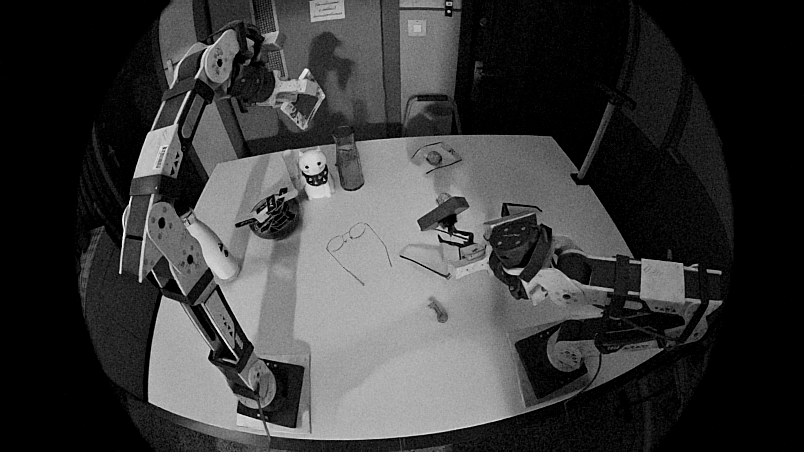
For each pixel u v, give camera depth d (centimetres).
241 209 86.8
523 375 53.2
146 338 127.9
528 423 47.4
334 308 65.3
